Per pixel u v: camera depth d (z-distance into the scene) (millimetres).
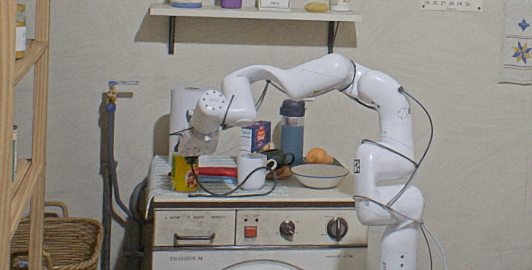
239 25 3692
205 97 2845
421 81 3838
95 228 3514
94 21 3593
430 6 3822
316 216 3144
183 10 3453
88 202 3632
